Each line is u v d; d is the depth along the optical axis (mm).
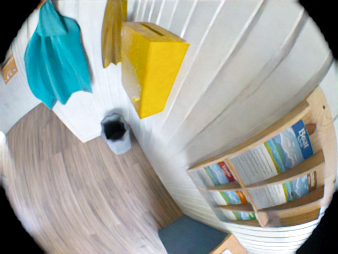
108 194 1048
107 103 1016
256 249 214
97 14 306
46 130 1056
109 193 1058
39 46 158
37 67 229
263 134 174
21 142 661
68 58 353
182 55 302
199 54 274
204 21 196
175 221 1055
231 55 202
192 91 353
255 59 156
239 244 351
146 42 226
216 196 383
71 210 731
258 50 140
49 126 1108
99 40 472
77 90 617
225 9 134
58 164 953
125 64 413
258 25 105
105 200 996
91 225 741
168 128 598
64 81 473
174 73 363
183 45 266
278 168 155
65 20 184
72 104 718
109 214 918
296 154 116
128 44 317
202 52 256
